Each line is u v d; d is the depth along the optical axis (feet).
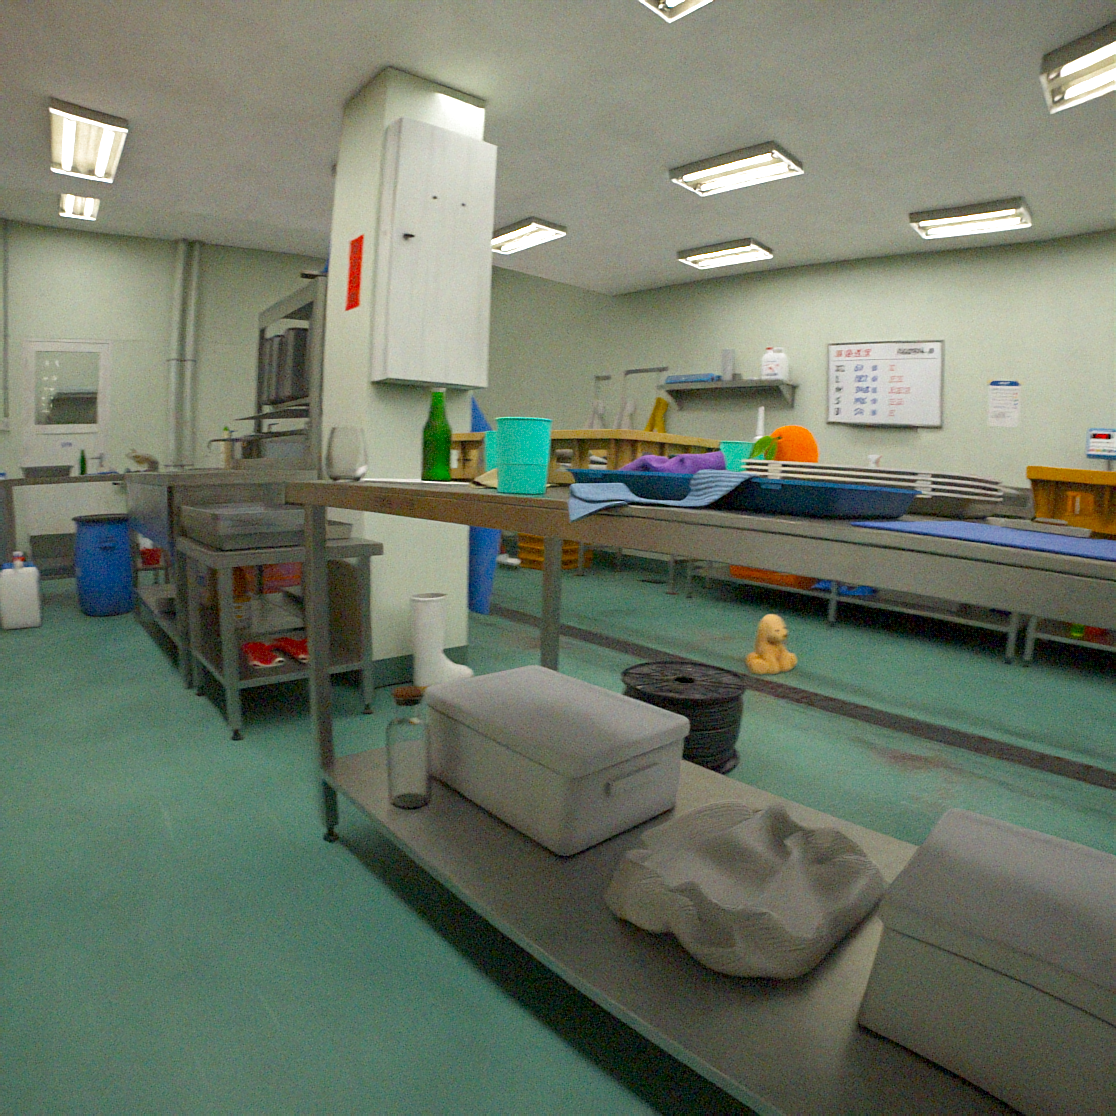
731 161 9.781
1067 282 10.929
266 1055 2.922
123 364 19.686
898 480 3.071
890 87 7.187
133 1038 2.884
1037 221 10.356
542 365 23.174
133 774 5.876
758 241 14.116
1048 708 8.334
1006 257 11.731
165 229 18.738
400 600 9.027
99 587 11.930
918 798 5.948
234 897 4.250
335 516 9.140
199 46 6.741
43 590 14.434
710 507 2.418
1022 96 7.023
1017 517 12.359
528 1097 2.820
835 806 5.896
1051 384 11.466
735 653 11.319
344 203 8.503
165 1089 2.628
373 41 6.907
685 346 18.585
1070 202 9.483
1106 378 10.656
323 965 3.689
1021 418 12.045
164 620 9.373
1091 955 1.962
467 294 8.466
